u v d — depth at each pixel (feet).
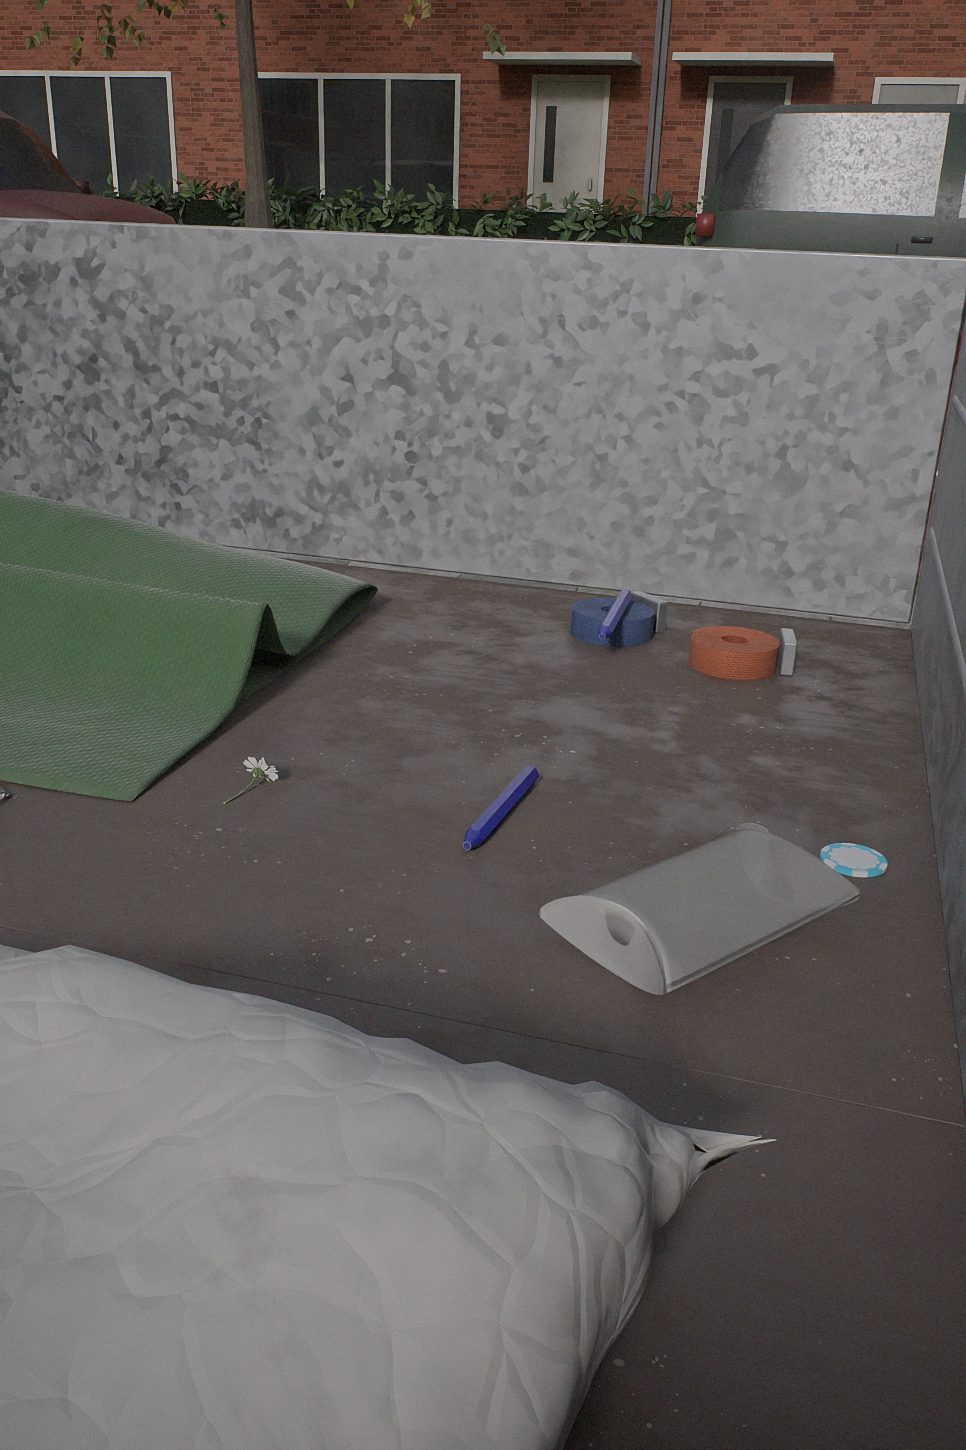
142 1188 1.066
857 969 2.125
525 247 4.002
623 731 3.119
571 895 2.326
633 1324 1.409
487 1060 1.850
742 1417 1.302
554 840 2.537
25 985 1.357
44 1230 1.019
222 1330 0.933
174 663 3.130
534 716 3.192
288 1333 0.941
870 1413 1.313
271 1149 1.091
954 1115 1.774
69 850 2.415
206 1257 0.990
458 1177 1.085
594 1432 1.279
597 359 4.060
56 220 4.428
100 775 2.712
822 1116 1.760
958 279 3.683
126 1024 1.312
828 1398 1.328
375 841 2.501
